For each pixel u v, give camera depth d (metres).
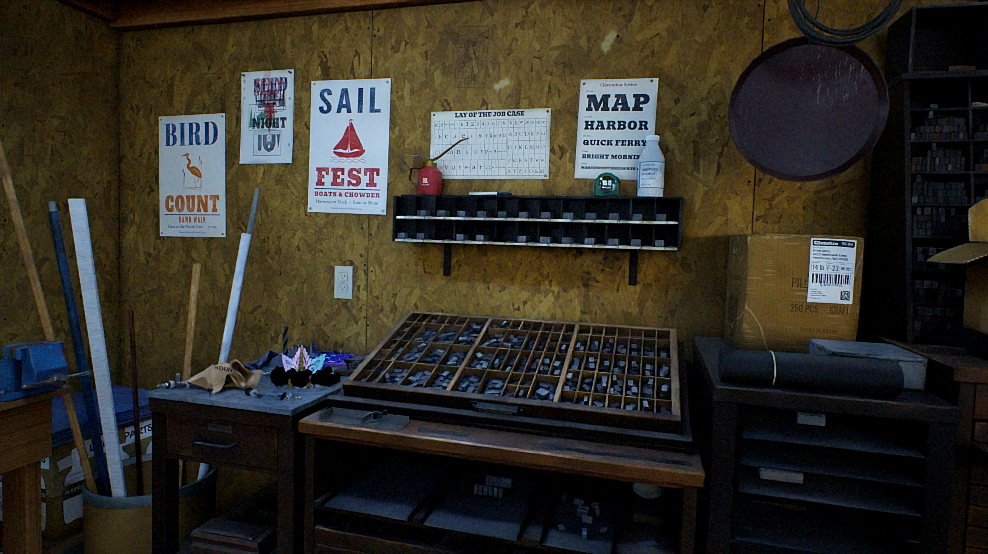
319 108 1.943
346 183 1.927
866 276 1.503
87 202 2.072
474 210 1.660
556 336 1.591
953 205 1.268
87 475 1.585
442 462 1.555
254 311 2.051
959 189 1.267
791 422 1.134
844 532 1.109
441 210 1.692
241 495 2.102
